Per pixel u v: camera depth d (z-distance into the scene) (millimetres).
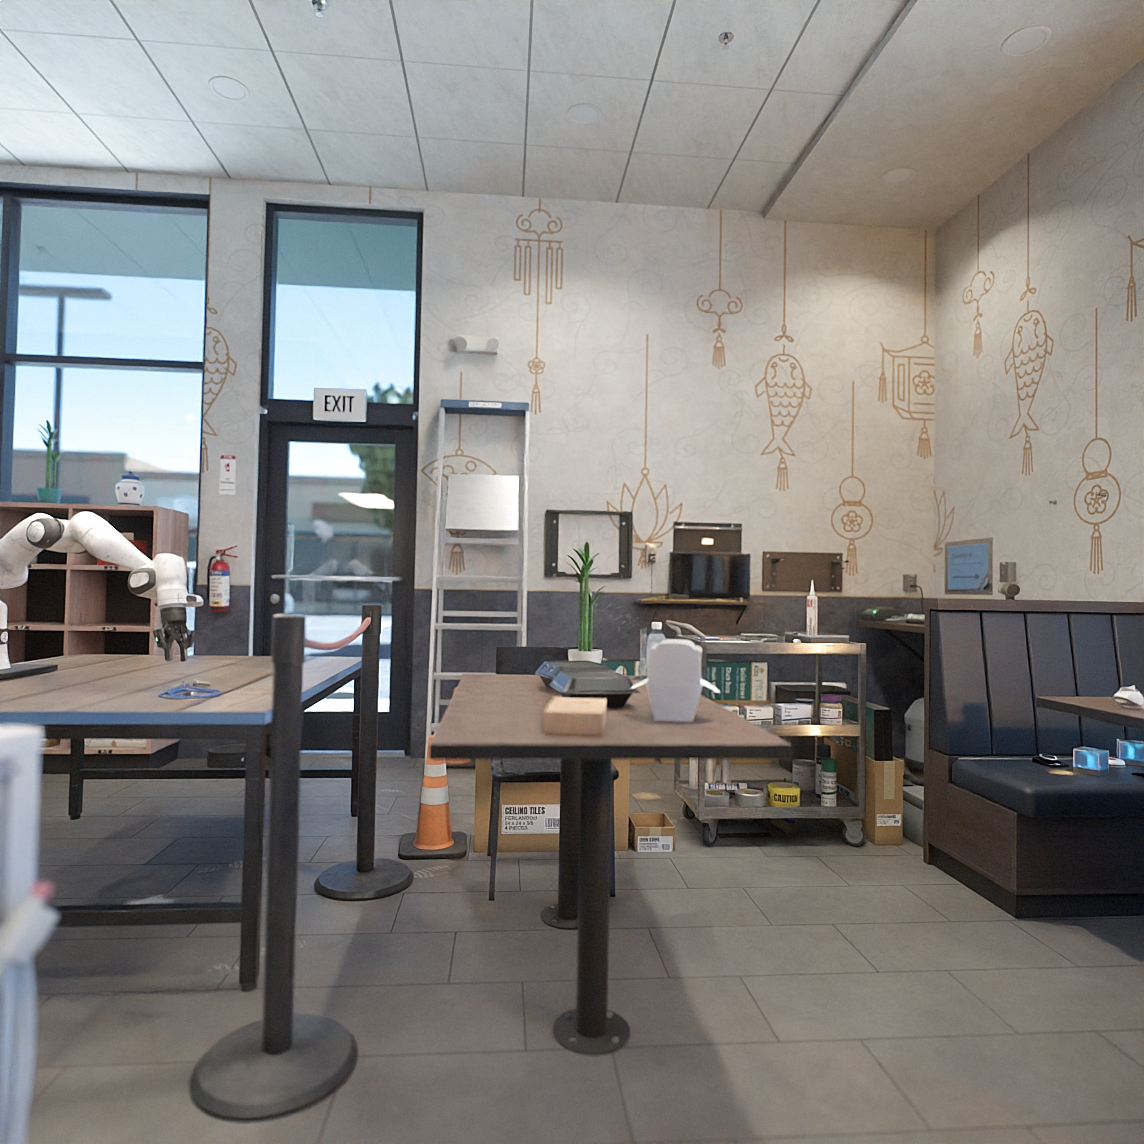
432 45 3480
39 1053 1694
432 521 4713
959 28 3250
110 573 4504
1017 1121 1533
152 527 4532
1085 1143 1475
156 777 3379
